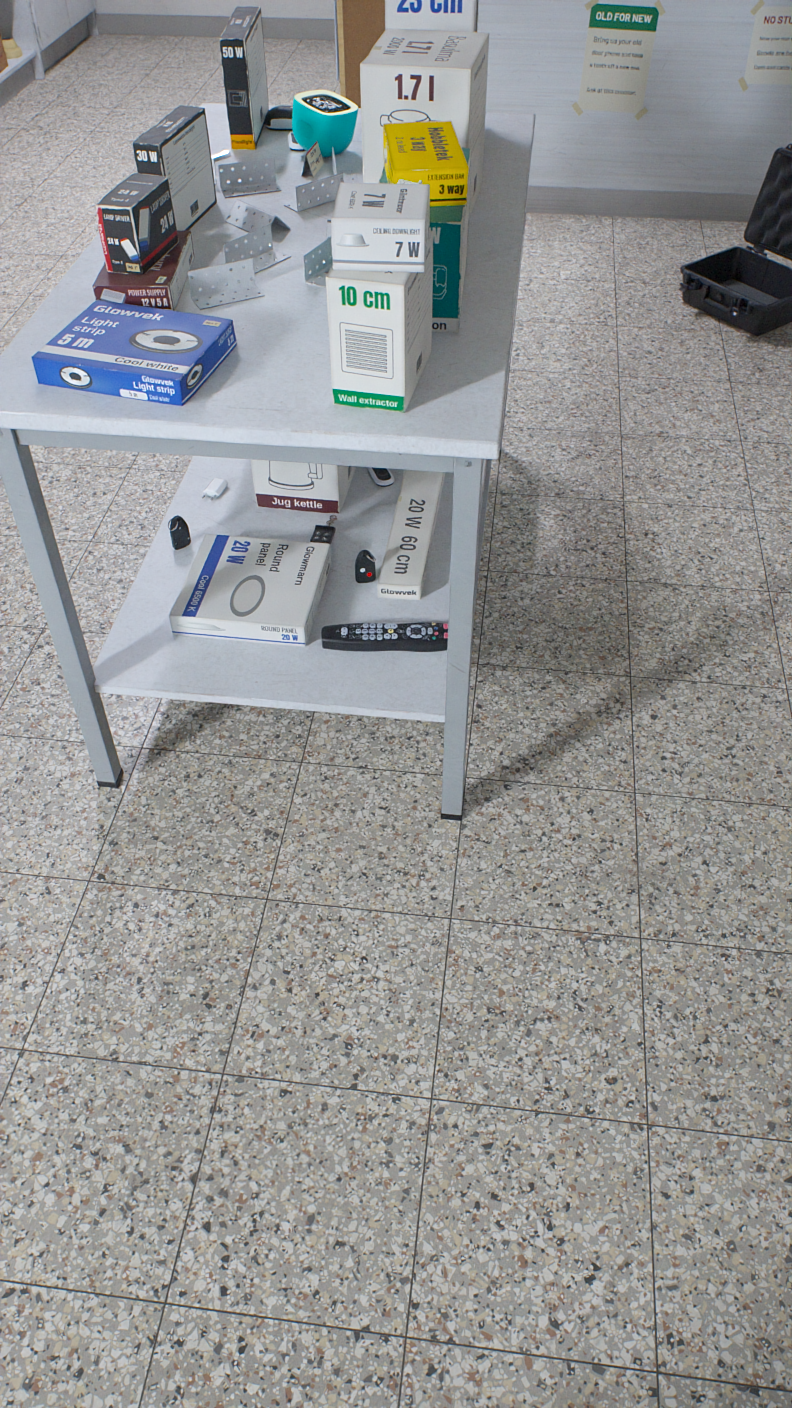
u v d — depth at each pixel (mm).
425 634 1793
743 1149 1450
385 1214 1394
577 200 3700
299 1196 1411
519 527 2449
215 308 1552
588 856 1796
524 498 2530
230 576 1878
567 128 3545
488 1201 1405
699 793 1891
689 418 2778
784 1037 1565
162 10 5325
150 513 2497
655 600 2264
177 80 4864
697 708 2038
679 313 3199
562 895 1741
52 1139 1466
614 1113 1487
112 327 1430
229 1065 1540
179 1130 1474
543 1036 1568
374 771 1932
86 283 1614
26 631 2207
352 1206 1402
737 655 2142
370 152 1686
